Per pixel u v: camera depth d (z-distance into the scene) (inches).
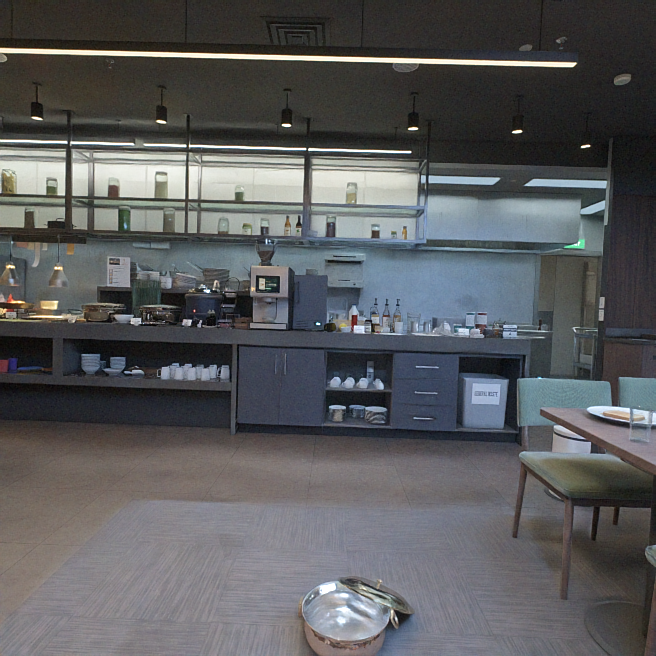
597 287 273.53
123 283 175.87
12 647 56.36
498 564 78.68
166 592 68.04
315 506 99.07
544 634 61.85
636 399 93.02
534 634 61.78
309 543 83.51
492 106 157.60
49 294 278.61
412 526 91.43
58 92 158.24
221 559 77.31
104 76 145.78
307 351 149.80
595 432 59.26
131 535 84.19
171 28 118.97
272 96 155.73
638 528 93.92
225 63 135.38
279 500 101.50
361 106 161.10
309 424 150.92
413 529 90.20
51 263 277.70
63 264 277.60
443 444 148.41
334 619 63.30
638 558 82.21
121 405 159.28
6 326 150.31
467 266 273.34
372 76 140.03
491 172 194.49
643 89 142.32
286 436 151.40
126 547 80.05
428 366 147.89
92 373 157.36
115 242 276.41
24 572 71.77
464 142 189.55
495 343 147.72
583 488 68.45
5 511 91.90
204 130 188.52
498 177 199.68
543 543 86.43
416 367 149.41
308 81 144.50
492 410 152.36
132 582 70.17
